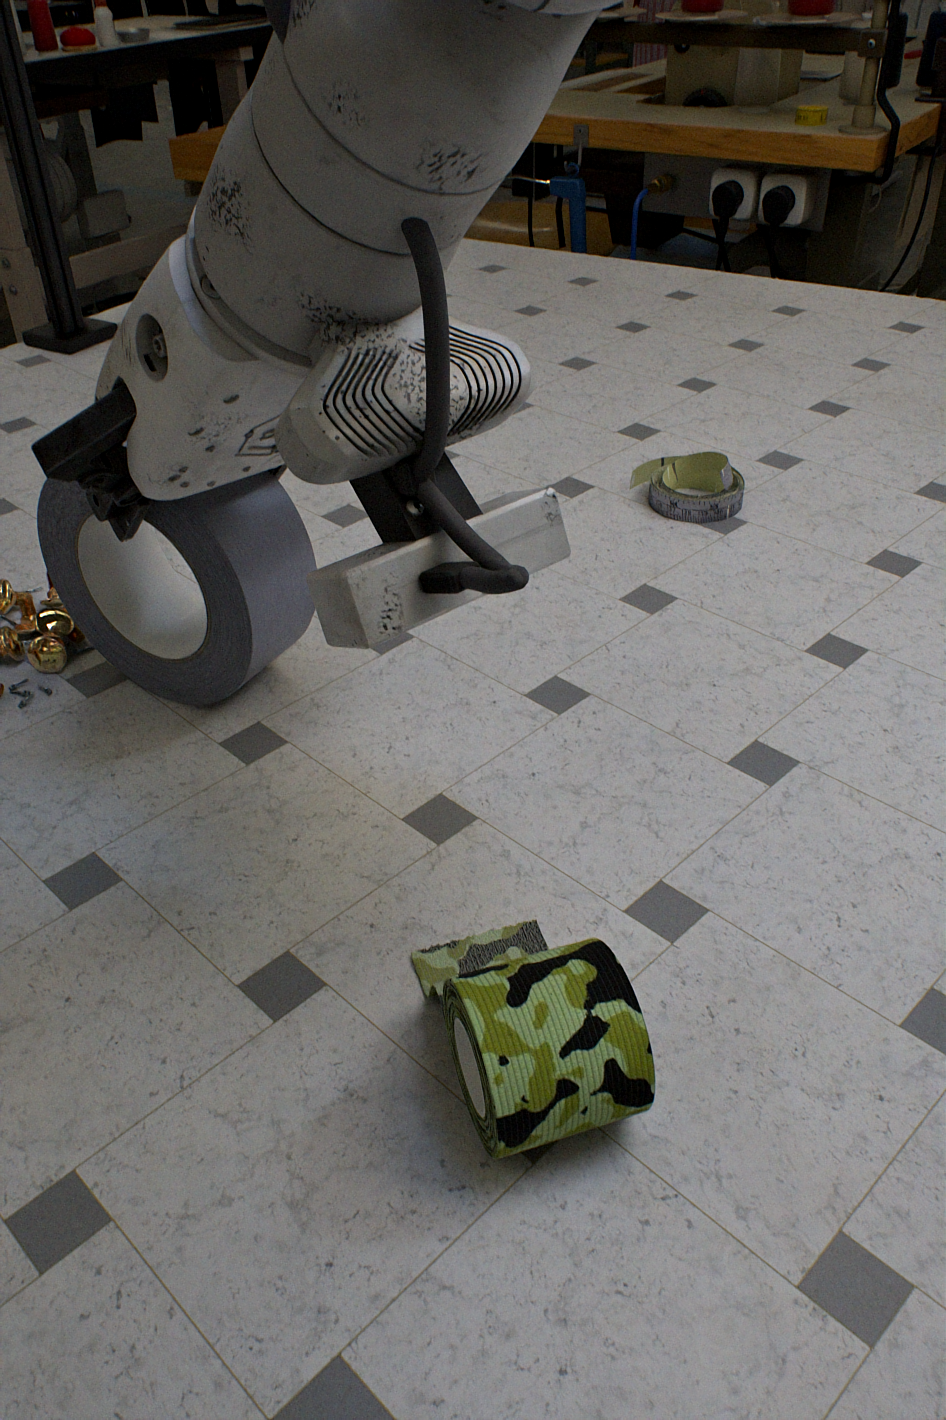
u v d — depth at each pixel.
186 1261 0.329
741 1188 0.342
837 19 1.450
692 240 4.034
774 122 1.550
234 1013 0.402
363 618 0.342
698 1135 0.357
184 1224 0.339
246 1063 0.384
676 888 0.444
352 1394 0.299
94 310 3.070
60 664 0.578
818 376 0.888
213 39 2.768
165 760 0.520
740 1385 0.298
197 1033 0.395
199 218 0.338
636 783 0.497
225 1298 0.320
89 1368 0.306
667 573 0.645
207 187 0.330
